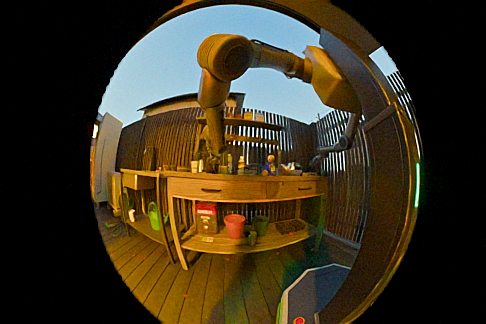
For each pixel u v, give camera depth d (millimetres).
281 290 382
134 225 320
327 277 241
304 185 719
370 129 95
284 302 180
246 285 442
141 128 771
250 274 567
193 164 821
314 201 1424
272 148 1315
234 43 79
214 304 214
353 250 476
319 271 313
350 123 387
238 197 591
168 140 956
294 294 214
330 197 1137
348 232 692
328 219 1085
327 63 162
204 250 522
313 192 740
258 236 832
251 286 435
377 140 80
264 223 827
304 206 1375
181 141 1016
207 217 771
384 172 65
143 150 794
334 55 115
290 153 1380
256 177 618
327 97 258
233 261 716
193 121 1073
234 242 706
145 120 782
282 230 881
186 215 916
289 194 678
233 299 295
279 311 156
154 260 285
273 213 1256
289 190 681
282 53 174
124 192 482
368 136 106
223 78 135
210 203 896
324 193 801
